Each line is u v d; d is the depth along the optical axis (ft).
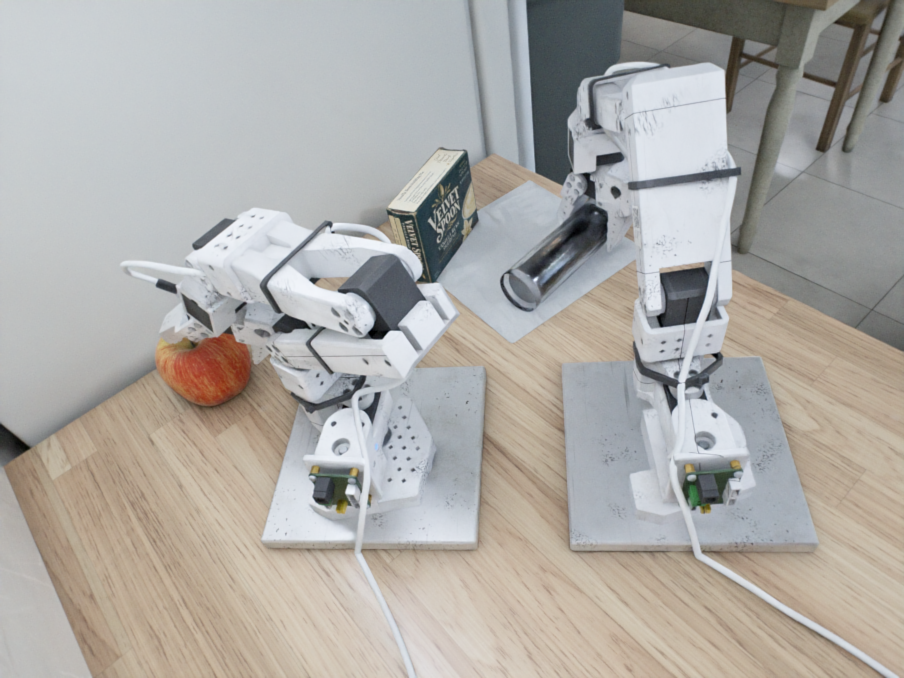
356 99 2.060
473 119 2.453
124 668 1.427
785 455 1.495
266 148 1.938
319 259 1.192
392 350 1.041
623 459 1.546
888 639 1.258
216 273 1.218
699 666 1.273
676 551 1.429
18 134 1.496
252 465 1.738
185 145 1.770
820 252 6.064
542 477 1.595
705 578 1.382
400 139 2.265
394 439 1.616
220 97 1.766
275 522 1.564
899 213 6.262
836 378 1.665
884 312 5.499
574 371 1.740
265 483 1.695
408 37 2.070
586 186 1.911
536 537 1.495
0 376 1.757
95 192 1.676
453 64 2.250
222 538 1.606
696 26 5.219
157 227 1.837
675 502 1.405
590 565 1.435
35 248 1.648
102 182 1.675
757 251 6.187
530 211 2.289
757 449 1.515
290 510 1.580
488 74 2.390
